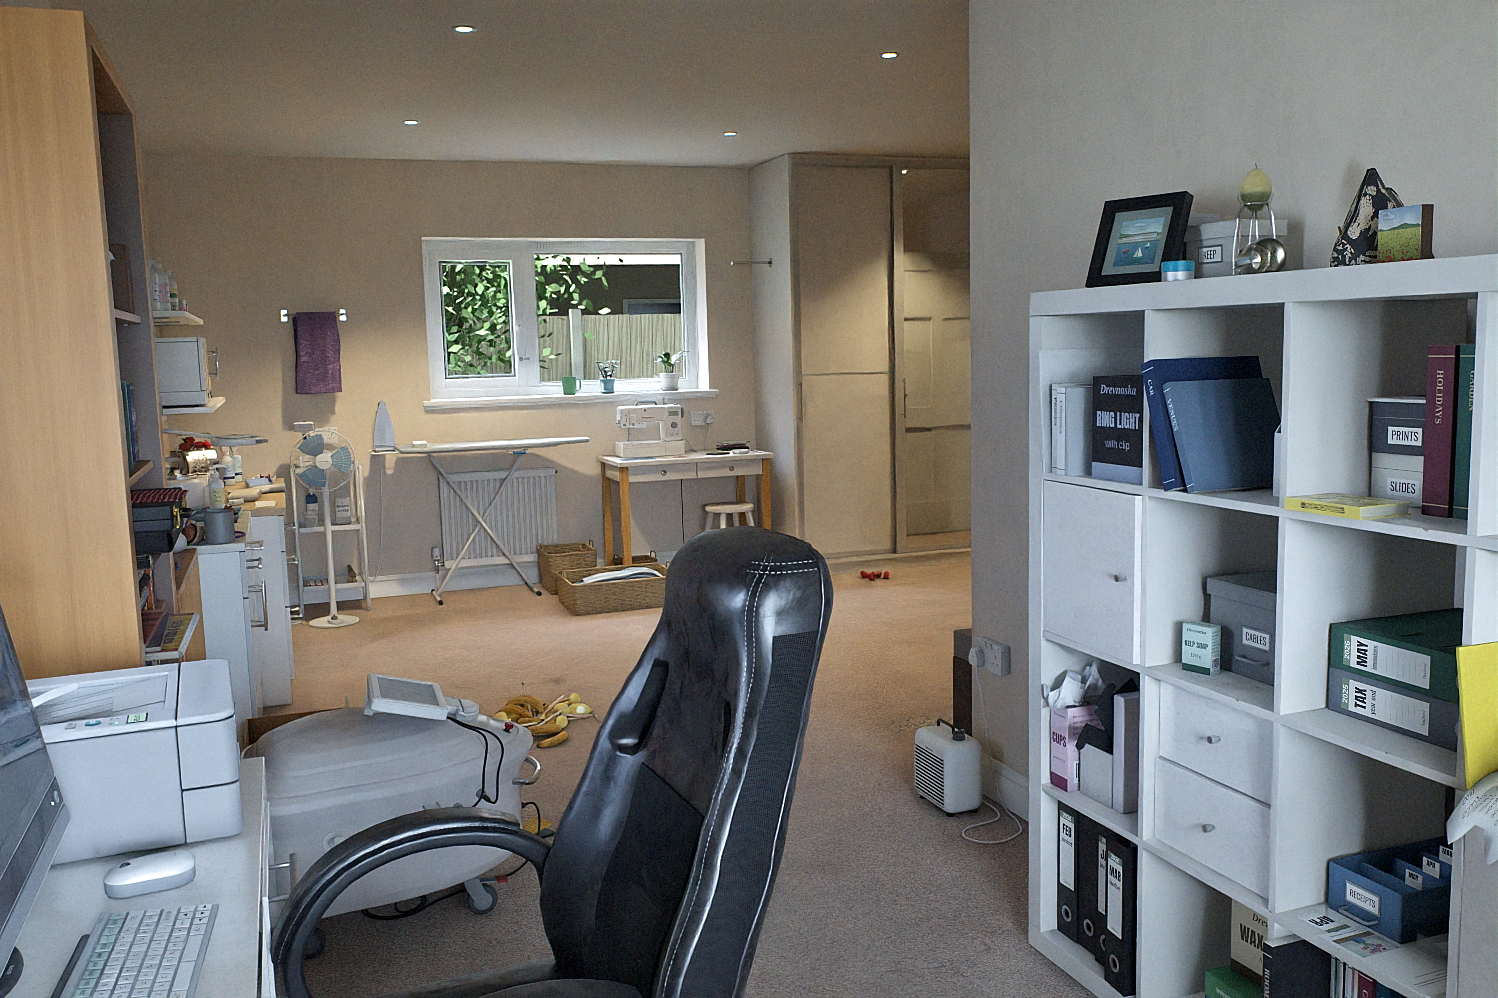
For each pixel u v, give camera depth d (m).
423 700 3.019
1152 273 2.555
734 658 1.492
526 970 1.772
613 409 7.612
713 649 1.554
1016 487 3.594
